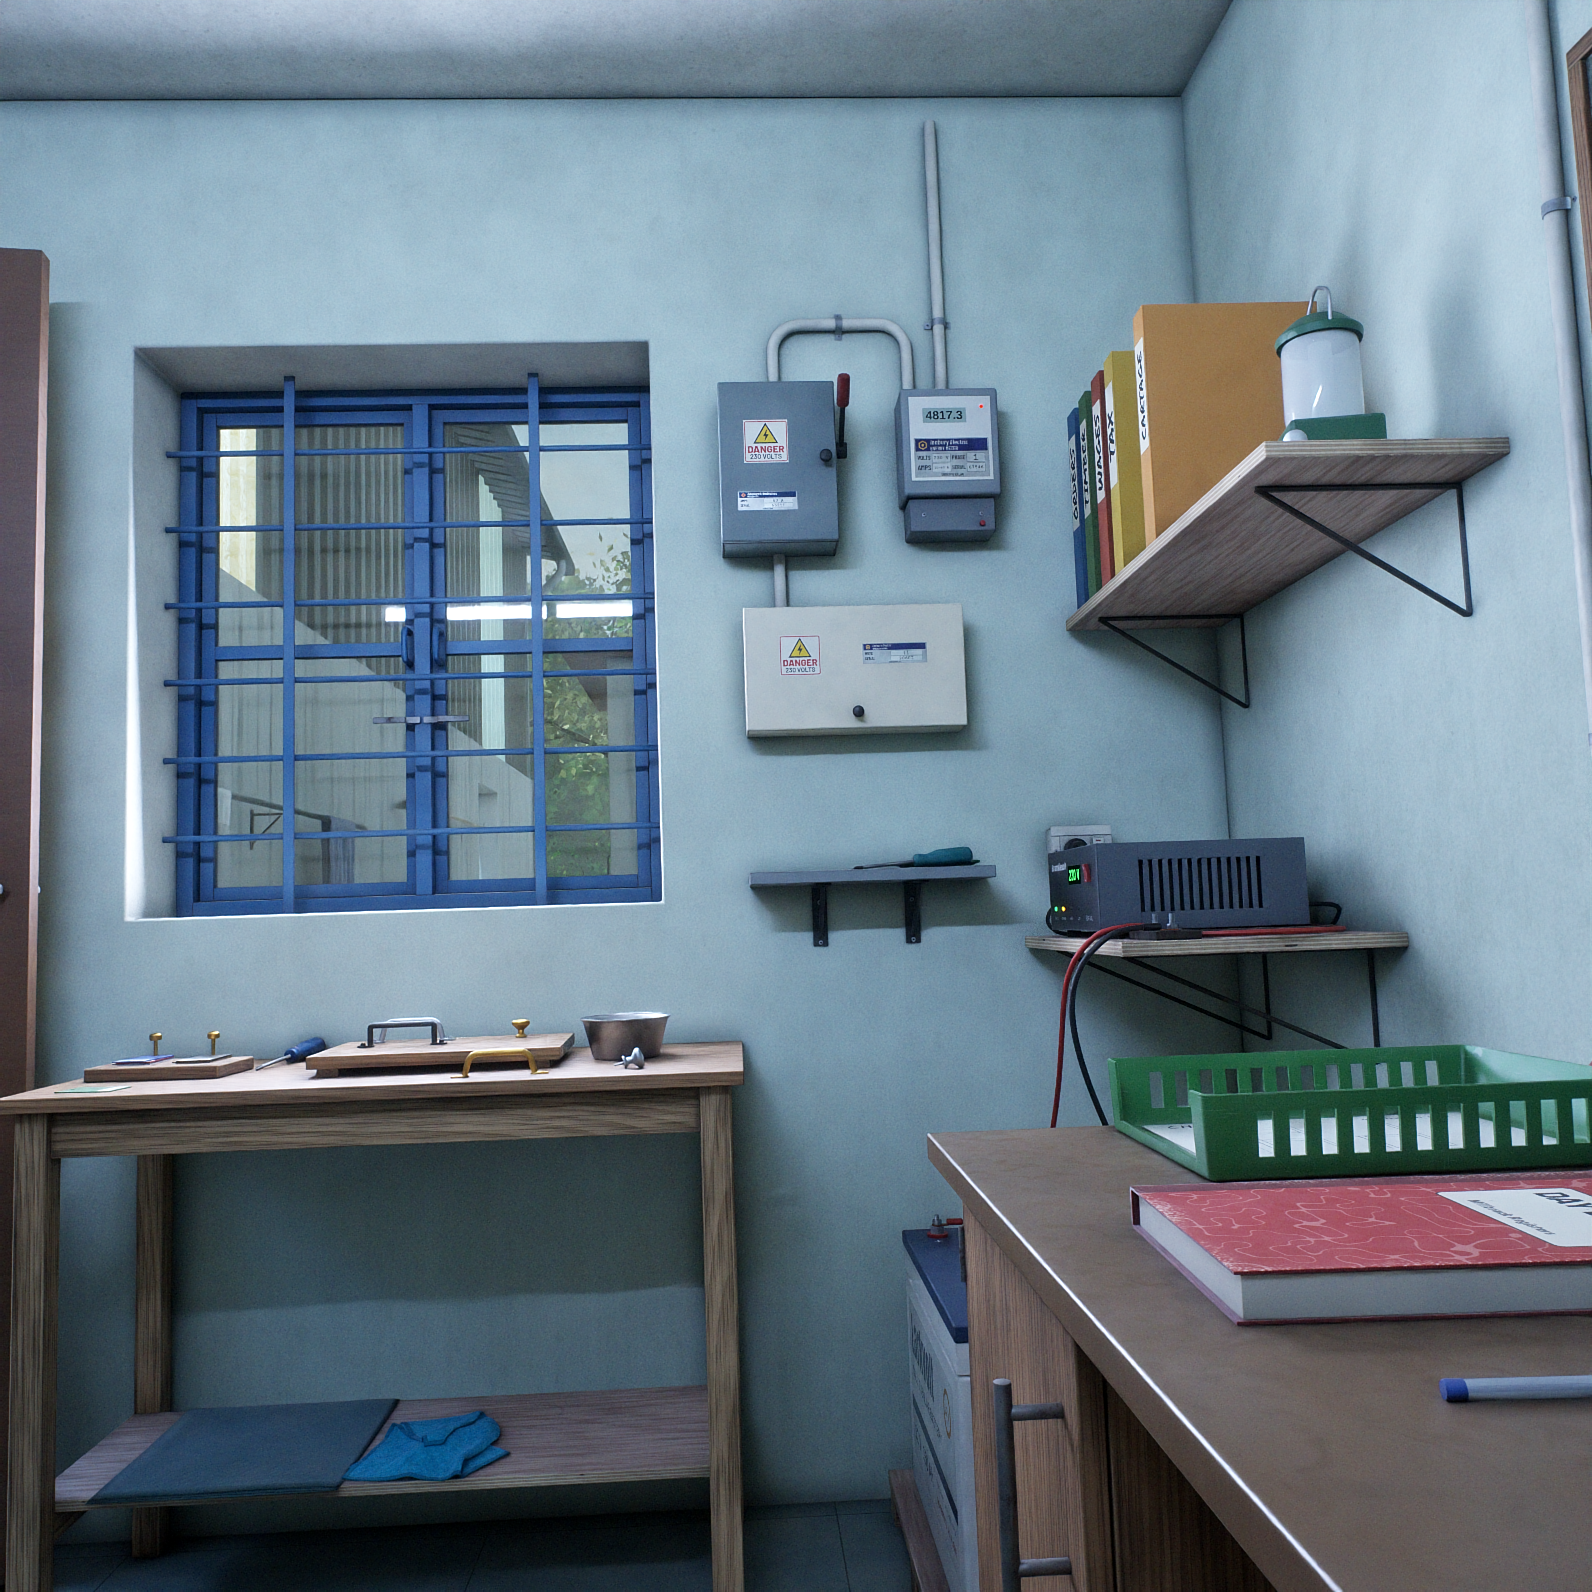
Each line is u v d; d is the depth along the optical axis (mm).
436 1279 2145
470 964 2194
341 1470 1792
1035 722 2276
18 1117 1734
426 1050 1891
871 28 2186
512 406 2504
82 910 2173
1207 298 2297
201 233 2288
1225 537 1724
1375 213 1706
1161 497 1808
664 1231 2168
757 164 2347
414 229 2307
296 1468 1801
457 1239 2152
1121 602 2073
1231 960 2253
